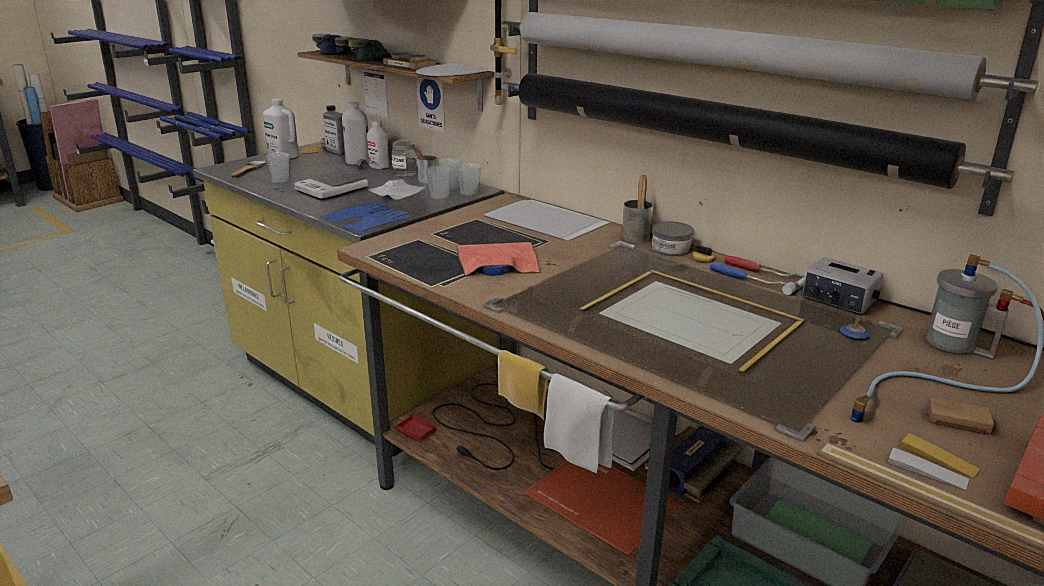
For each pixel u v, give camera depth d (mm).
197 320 3730
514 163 2680
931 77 1574
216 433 2881
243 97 3735
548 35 2223
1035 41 1533
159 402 3068
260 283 2944
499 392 1834
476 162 2810
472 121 2756
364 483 2629
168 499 2535
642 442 2452
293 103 3520
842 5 1782
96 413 2989
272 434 2881
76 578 2207
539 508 2174
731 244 2194
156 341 3532
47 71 5704
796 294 1961
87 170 5176
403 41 2870
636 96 2099
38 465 2684
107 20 4676
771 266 2129
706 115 1959
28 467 2672
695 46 1918
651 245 2265
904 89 1636
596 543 2048
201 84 4081
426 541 2378
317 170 2963
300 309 2786
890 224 1869
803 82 1904
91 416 2969
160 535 2380
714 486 2266
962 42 1636
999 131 1642
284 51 3436
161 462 2715
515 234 2335
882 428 1420
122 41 4153
